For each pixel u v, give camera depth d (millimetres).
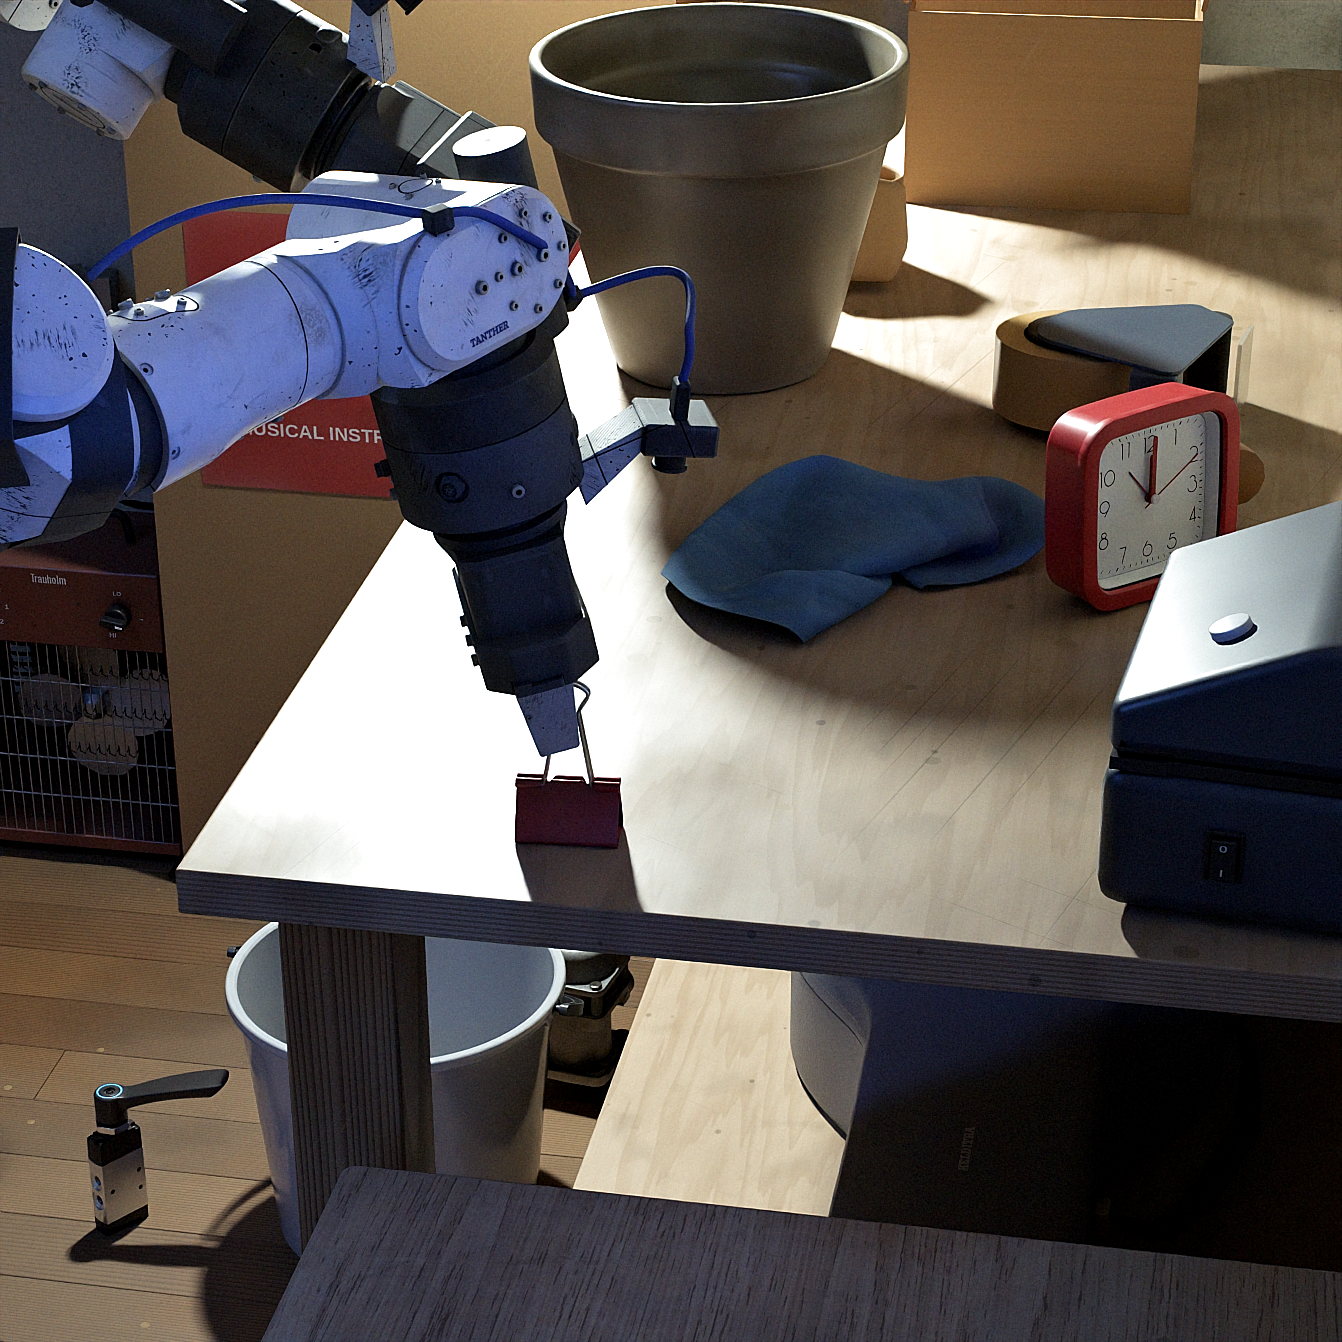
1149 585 1788
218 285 1305
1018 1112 2183
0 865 3238
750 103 1946
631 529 1892
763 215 1995
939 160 2431
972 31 2383
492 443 1413
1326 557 1490
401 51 2762
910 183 2442
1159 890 1469
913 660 1730
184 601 3049
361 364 1335
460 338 1350
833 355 2153
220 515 3000
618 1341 1377
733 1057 2535
